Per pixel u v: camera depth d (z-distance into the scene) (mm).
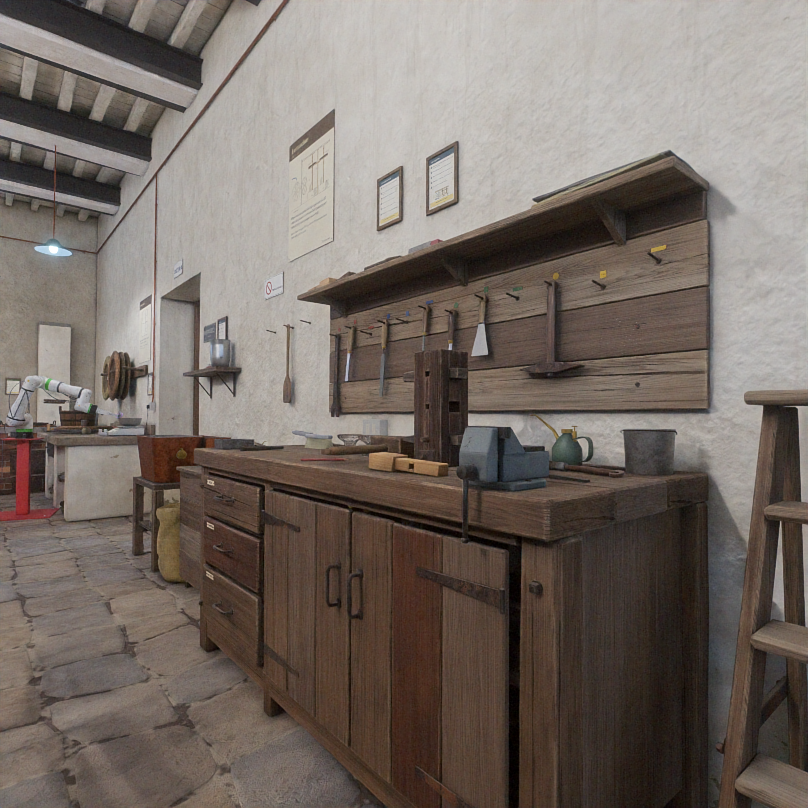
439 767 1058
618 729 1058
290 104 3120
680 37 1379
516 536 945
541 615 898
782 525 1078
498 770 937
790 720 1090
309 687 1463
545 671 890
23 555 3695
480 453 957
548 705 884
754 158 1242
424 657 1096
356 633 1289
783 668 1183
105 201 6740
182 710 1760
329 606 1332
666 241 1374
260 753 1534
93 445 5002
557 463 1337
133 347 6140
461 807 1001
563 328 1612
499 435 963
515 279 1759
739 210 1265
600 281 1518
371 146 2463
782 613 1186
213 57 4174
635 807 1100
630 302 1448
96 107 5061
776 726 1191
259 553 1752
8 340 7391
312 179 2882
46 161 6123
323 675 1408
